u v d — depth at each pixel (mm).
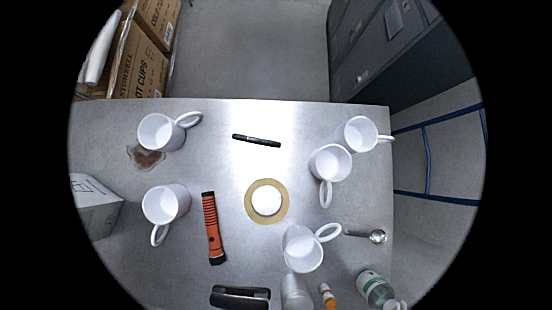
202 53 1448
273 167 472
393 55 646
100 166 444
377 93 942
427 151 772
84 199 325
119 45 806
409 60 624
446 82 749
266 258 442
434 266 636
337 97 1235
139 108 471
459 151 763
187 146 466
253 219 429
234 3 1527
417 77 740
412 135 1099
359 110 504
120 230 427
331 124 495
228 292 418
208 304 418
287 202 438
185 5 1502
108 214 392
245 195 435
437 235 849
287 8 1547
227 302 375
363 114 504
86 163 442
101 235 381
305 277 441
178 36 1333
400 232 1115
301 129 488
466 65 578
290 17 1536
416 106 1062
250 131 480
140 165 452
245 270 435
